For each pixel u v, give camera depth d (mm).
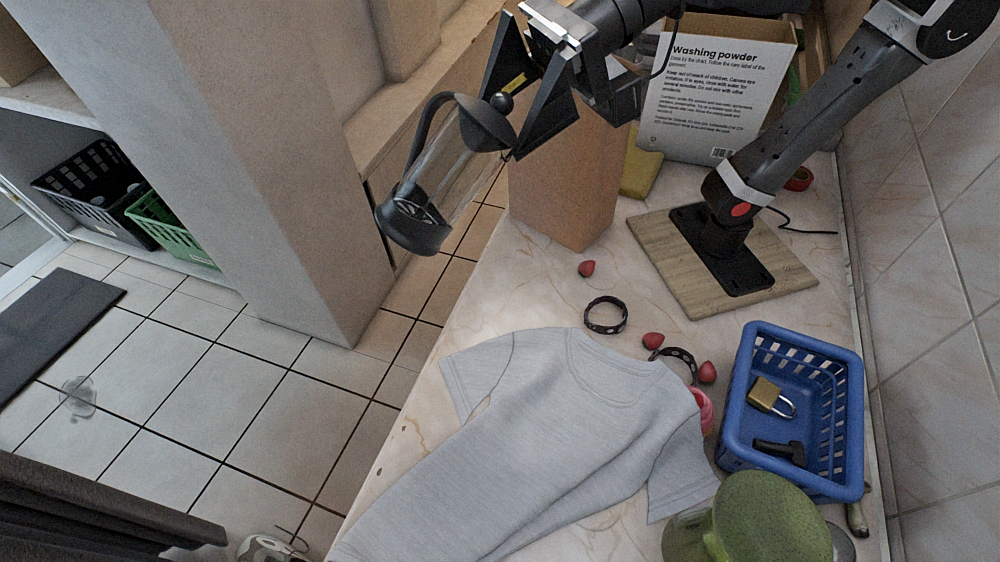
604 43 402
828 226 765
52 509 880
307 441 1472
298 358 1663
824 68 1029
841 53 516
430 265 1918
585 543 490
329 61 1465
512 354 633
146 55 857
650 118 834
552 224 746
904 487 477
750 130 794
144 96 955
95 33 861
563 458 533
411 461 550
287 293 1485
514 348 637
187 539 1215
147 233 1865
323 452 1448
